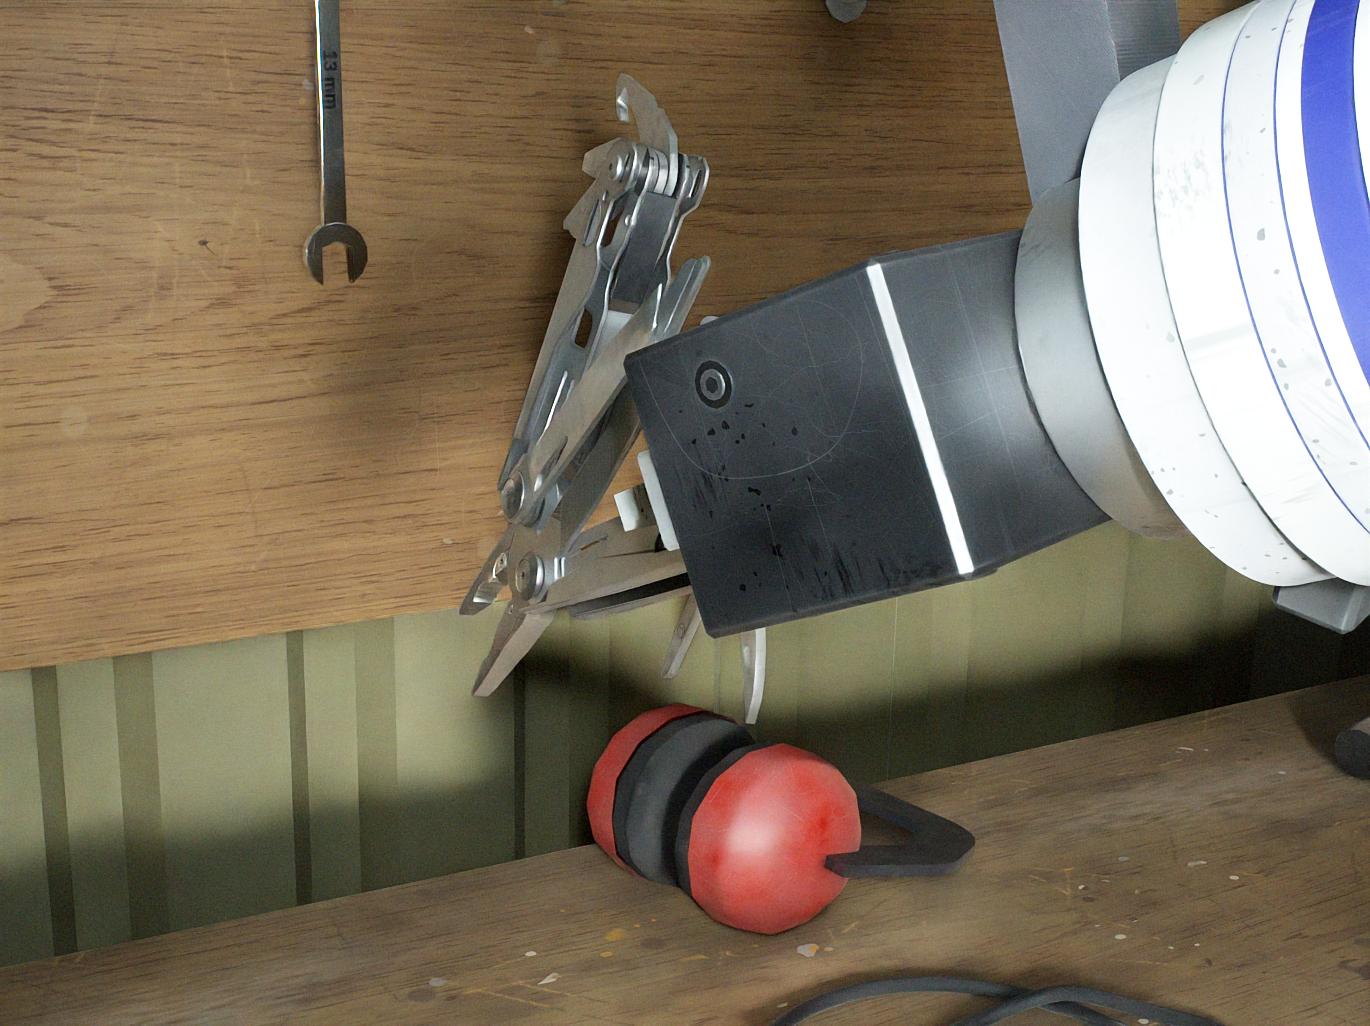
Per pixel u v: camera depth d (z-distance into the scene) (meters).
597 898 0.948
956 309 0.314
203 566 0.869
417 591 0.926
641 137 0.483
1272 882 0.980
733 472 0.331
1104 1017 0.830
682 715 0.981
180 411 0.847
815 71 0.965
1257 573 0.314
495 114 0.886
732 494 0.332
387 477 0.904
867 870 0.890
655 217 0.468
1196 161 0.284
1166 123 0.292
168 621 0.868
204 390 0.850
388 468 0.903
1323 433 0.277
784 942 0.908
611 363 0.459
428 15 0.858
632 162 0.459
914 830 0.994
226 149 0.828
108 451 0.835
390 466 0.903
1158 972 0.886
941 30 0.997
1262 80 0.280
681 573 0.425
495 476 0.932
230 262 0.841
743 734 0.957
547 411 0.496
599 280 0.478
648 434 0.342
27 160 0.788
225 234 0.837
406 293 0.886
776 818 0.873
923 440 0.302
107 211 0.810
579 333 0.936
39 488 0.824
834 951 0.900
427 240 0.885
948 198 1.025
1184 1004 0.858
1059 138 0.334
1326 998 0.865
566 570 0.475
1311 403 0.275
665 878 0.941
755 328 0.320
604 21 0.902
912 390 0.302
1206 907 0.951
